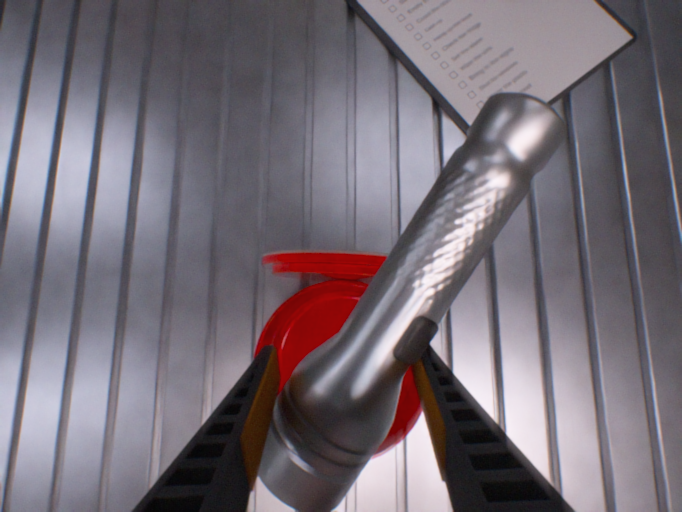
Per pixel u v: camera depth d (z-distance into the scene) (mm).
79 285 392
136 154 414
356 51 423
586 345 361
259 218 398
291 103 415
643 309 365
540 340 374
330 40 426
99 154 423
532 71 406
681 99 400
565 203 385
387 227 387
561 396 354
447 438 98
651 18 417
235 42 430
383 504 343
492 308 381
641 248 375
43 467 359
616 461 343
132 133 415
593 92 405
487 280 386
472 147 124
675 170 387
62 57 434
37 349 378
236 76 423
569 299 369
